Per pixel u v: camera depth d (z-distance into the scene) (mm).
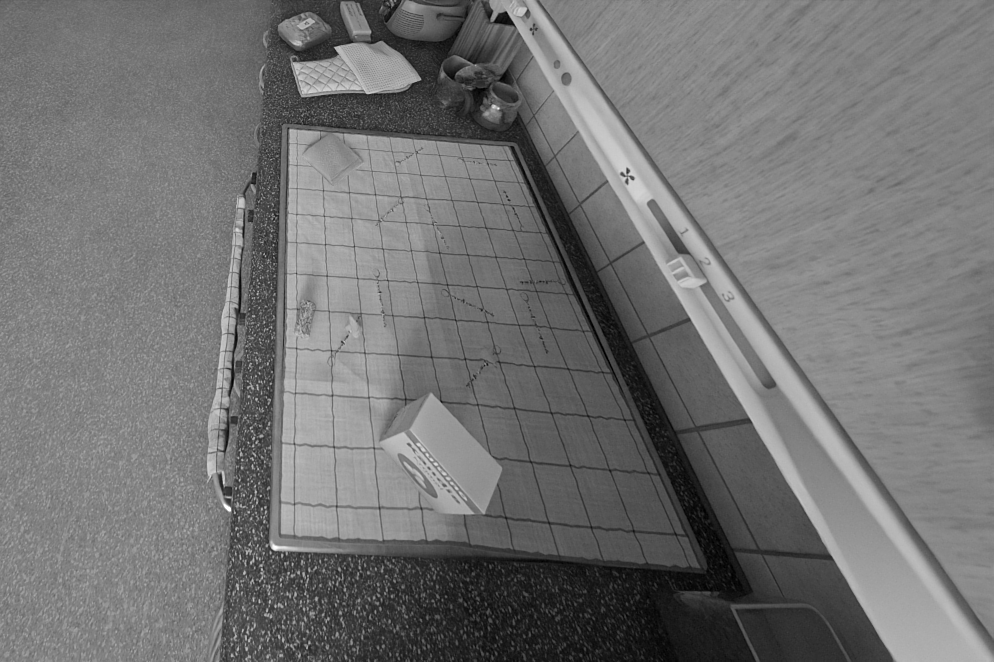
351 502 499
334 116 928
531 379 603
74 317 1408
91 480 1140
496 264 718
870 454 179
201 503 1127
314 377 581
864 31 192
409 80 994
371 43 1120
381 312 646
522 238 756
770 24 227
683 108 270
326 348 608
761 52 230
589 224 750
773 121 222
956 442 158
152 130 1974
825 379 194
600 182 733
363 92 970
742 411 501
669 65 282
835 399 190
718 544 504
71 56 2272
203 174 1832
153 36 2445
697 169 258
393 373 593
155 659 948
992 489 150
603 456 548
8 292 1444
